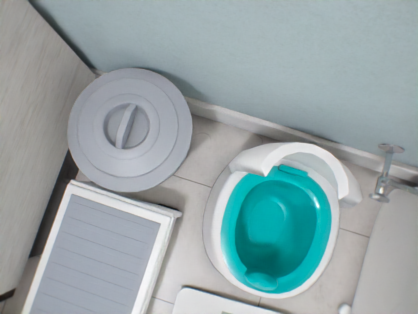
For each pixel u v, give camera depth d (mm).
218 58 510
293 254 727
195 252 813
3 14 442
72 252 683
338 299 791
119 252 682
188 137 577
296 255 709
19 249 673
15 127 543
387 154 654
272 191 790
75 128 578
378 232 769
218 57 506
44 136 639
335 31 349
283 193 780
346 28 338
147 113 567
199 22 421
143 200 833
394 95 444
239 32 415
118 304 667
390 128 563
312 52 406
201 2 376
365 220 815
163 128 567
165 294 800
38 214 708
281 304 792
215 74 579
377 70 397
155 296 800
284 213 788
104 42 594
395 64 372
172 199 832
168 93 584
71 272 678
